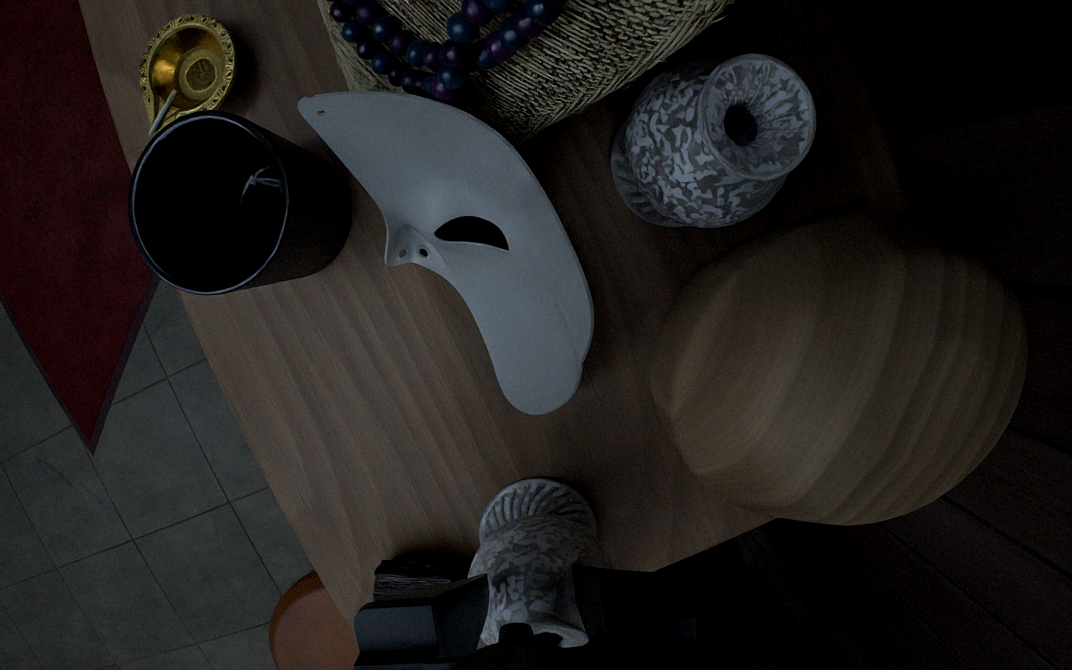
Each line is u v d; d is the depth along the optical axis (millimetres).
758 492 197
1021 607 330
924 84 275
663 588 180
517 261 275
